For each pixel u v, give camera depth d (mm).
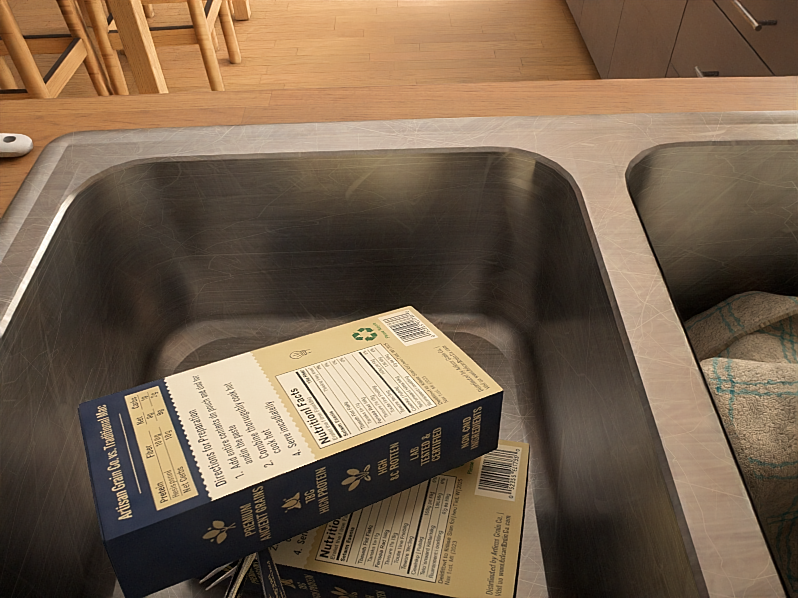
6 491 335
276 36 2518
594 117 460
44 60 2450
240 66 2364
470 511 365
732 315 500
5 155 448
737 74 1210
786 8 1044
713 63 1303
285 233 488
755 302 492
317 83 2264
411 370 369
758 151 443
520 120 460
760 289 535
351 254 503
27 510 351
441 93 495
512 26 2522
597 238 378
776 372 385
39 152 458
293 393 351
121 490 295
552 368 453
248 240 493
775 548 377
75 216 422
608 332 348
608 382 346
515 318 528
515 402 493
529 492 444
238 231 487
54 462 379
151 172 449
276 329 546
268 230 486
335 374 365
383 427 329
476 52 2386
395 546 353
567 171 421
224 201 468
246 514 303
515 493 372
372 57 2380
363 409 340
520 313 519
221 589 405
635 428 309
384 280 522
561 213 434
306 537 362
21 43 1628
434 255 505
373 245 497
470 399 349
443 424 343
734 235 495
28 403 360
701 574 248
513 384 505
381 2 2702
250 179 455
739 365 401
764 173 456
